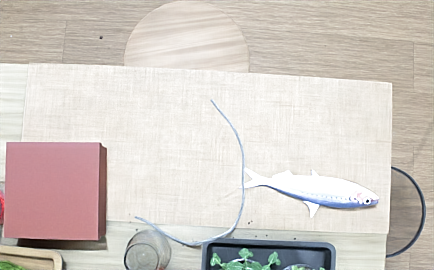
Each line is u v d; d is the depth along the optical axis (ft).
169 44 4.027
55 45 5.548
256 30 5.602
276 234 2.921
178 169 2.942
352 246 2.921
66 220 2.645
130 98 2.978
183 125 2.968
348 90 3.005
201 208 2.923
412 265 5.377
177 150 2.953
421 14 5.660
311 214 2.880
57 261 2.771
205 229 2.917
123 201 2.919
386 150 2.974
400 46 5.616
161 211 2.917
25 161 2.671
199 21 4.049
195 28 4.043
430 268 5.376
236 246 2.898
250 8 5.626
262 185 2.921
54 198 2.655
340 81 3.010
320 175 2.953
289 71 5.563
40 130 2.950
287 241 2.805
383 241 2.927
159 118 2.969
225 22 4.052
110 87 2.982
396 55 5.605
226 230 2.919
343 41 5.608
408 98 5.558
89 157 2.680
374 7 5.656
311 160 2.960
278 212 2.928
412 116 5.539
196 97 2.985
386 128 2.987
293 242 2.805
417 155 5.497
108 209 2.913
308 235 2.924
